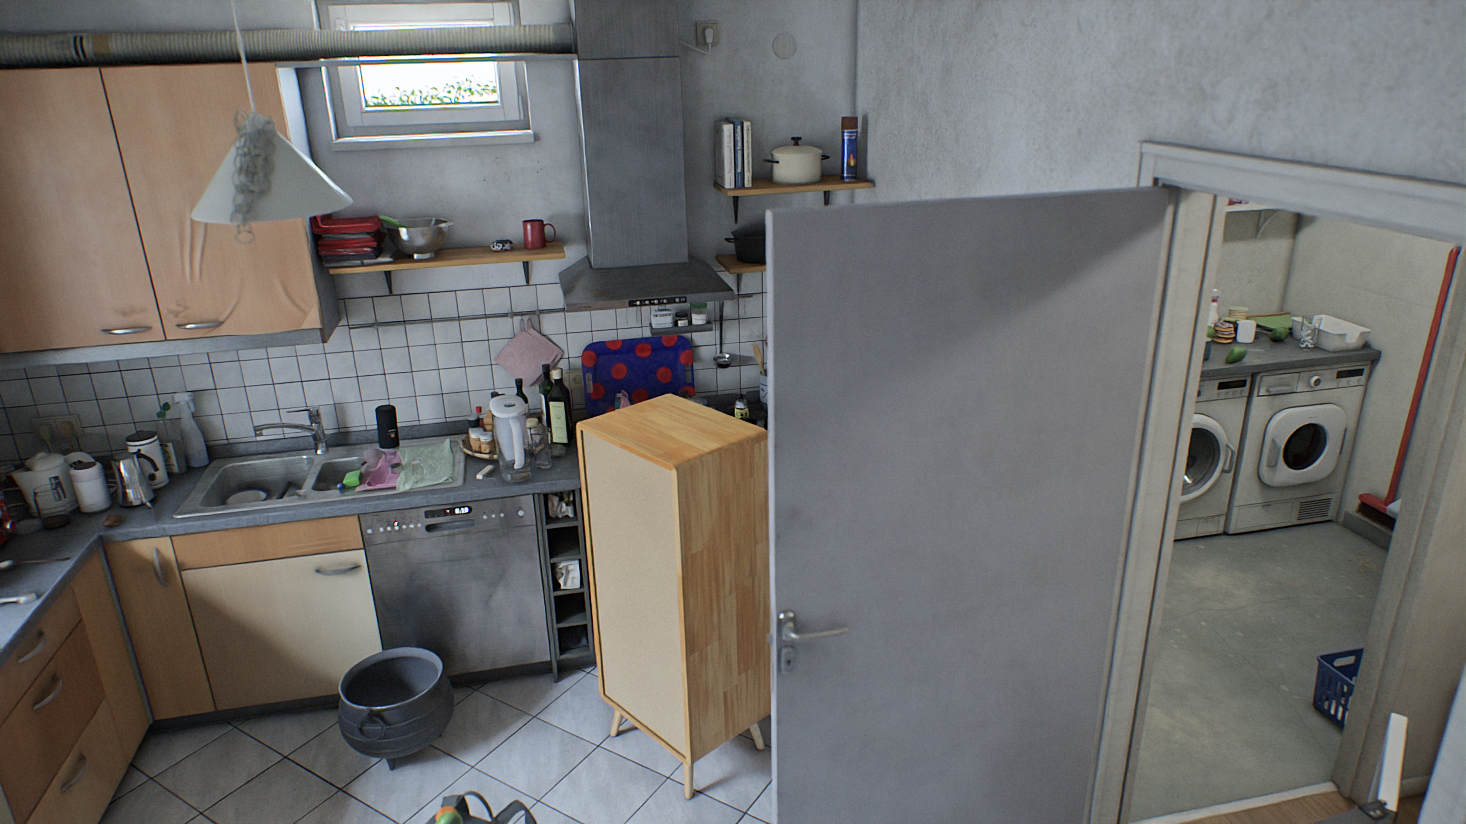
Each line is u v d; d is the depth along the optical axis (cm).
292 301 325.3
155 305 316.7
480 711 356.1
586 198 347.2
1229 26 178.6
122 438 359.5
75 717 287.5
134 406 356.5
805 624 215.3
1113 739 255.9
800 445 199.3
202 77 297.1
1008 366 203.7
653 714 314.7
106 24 313.9
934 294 194.1
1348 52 154.0
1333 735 332.7
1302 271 482.3
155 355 322.5
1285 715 343.1
